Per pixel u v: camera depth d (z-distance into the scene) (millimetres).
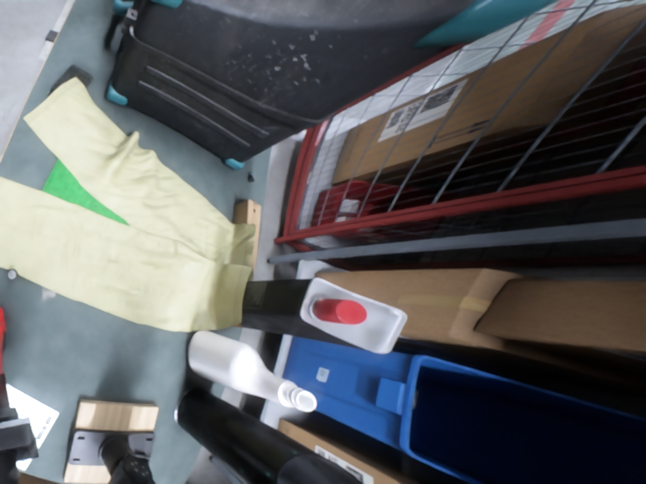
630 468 805
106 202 422
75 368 410
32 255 417
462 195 1105
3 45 1311
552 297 733
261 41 237
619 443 814
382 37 229
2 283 417
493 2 219
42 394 406
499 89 883
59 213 420
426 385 937
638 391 770
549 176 1036
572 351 732
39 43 1315
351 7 221
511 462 855
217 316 383
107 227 419
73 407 405
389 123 1089
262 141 336
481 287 765
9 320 414
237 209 420
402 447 718
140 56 312
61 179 426
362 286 884
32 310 415
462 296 767
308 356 909
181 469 397
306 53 238
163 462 398
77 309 416
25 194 425
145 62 318
